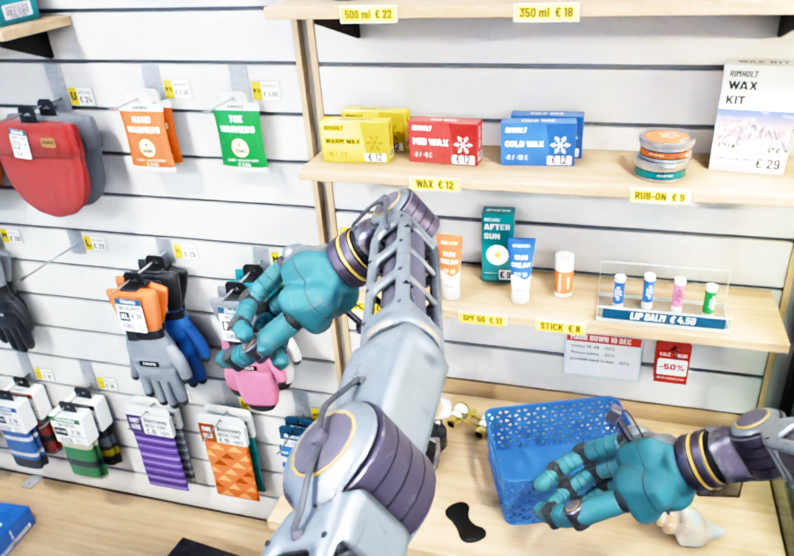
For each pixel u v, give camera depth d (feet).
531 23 3.891
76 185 4.826
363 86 4.328
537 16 3.173
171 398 5.388
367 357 2.286
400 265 2.663
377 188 4.637
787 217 4.014
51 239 5.654
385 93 4.311
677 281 3.937
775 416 3.049
